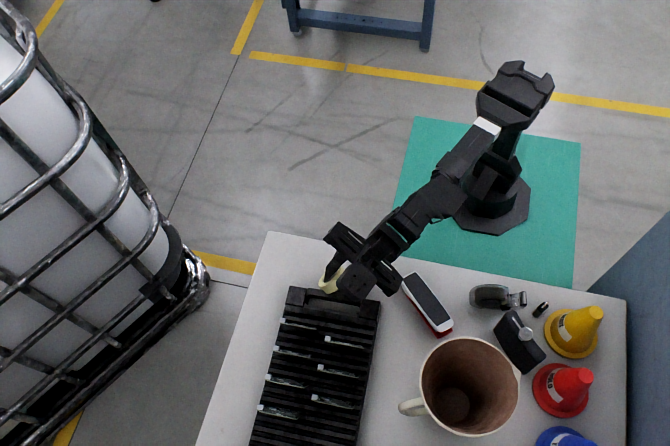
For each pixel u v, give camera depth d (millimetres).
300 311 989
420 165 1370
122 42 2626
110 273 1437
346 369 937
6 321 1297
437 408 910
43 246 1236
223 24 2636
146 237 1480
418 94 2344
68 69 2565
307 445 892
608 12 2501
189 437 1737
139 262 1518
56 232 1239
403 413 808
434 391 889
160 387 1820
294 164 2214
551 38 2447
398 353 969
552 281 1200
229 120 2347
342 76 2423
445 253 1250
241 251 2042
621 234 1968
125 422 1773
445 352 806
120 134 2353
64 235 1264
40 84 1067
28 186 1073
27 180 1091
